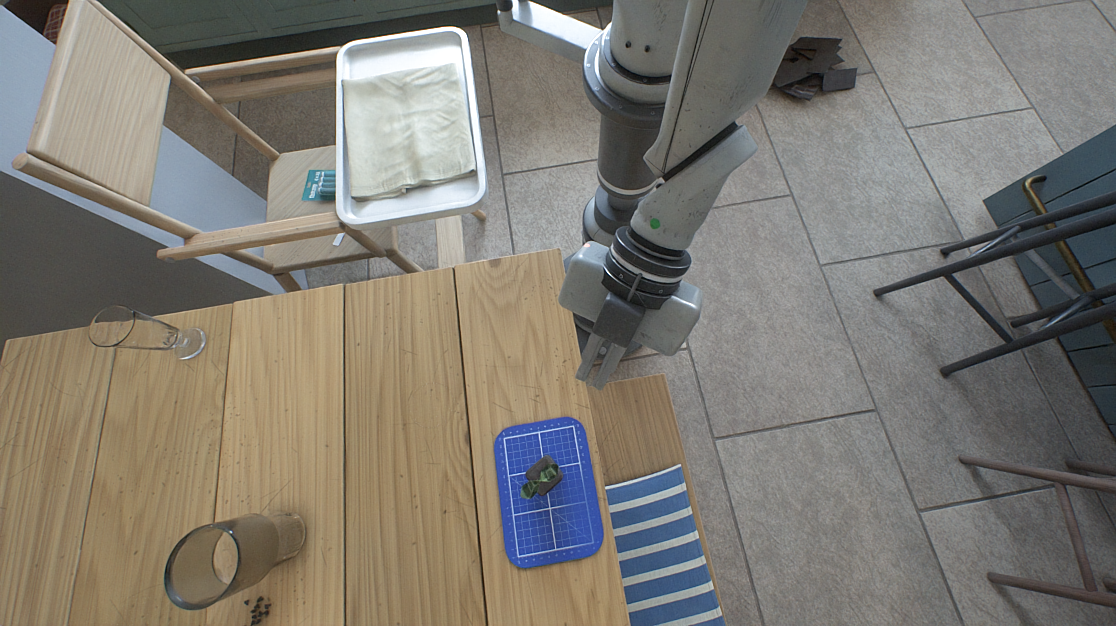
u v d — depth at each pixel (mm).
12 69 743
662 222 263
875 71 1660
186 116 1683
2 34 750
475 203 657
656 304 291
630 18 397
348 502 522
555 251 622
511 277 611
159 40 1582
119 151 596
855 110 1601
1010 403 1250
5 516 527
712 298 1380
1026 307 1341
